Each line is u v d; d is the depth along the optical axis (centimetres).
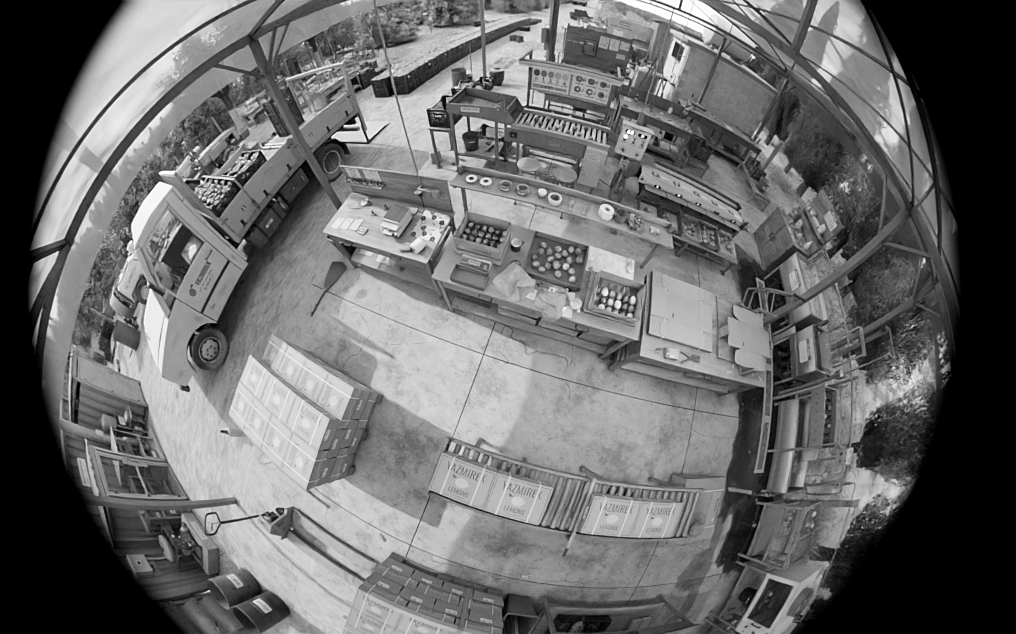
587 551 167.1
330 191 285.2
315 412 163.9
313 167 245.1
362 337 279.1
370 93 608.6
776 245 279.5
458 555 170.4
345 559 153.8
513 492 143.0
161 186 143.4
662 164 299.7
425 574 147.1
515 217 354.2
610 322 199.0
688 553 141.8
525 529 185.2
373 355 269.7
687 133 356.1
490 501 140.3
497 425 237.3
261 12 70.8
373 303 298.6
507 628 103.5
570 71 230.9
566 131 296.3
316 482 146.9
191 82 65.9
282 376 191.3
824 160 275.7
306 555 145.5
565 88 291.0
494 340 277.7
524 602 130.9
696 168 429.6
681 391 241.3
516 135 312.4
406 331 282.8
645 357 190.8
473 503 139.8
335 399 185.5
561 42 883.5
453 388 254.7
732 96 360.3
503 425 237.2
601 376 256.4
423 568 158.7
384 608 85.6
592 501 135.7
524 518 133.1
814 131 277.4
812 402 140.7
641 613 98.5
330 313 292.6
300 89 491.2
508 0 1383.1
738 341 177.2
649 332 195.7
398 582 121.1
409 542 175.1
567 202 185.7
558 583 149.2
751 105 344.2
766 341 173.7
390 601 92.5
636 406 238.8
